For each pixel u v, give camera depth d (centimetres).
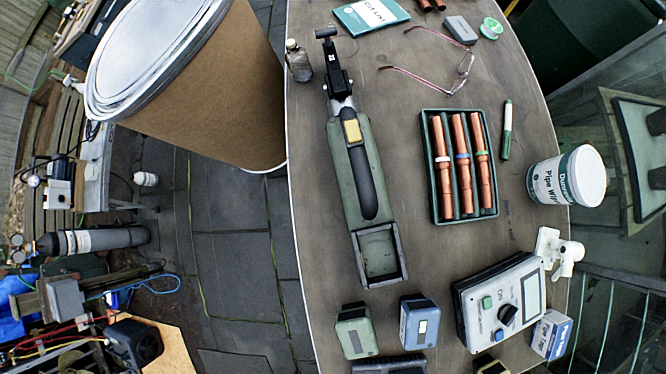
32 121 89.8
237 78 48.5
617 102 32.1
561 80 55.0
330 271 33.1
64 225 99.7
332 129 29.8
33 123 91.3
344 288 32.6
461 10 39.3
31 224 65.8
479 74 36.7
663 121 24.9
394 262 27.0
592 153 20.9
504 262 30.1
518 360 27.9
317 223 34.2
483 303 24.3
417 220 33.6
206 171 119.9
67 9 42.8
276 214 114.6
